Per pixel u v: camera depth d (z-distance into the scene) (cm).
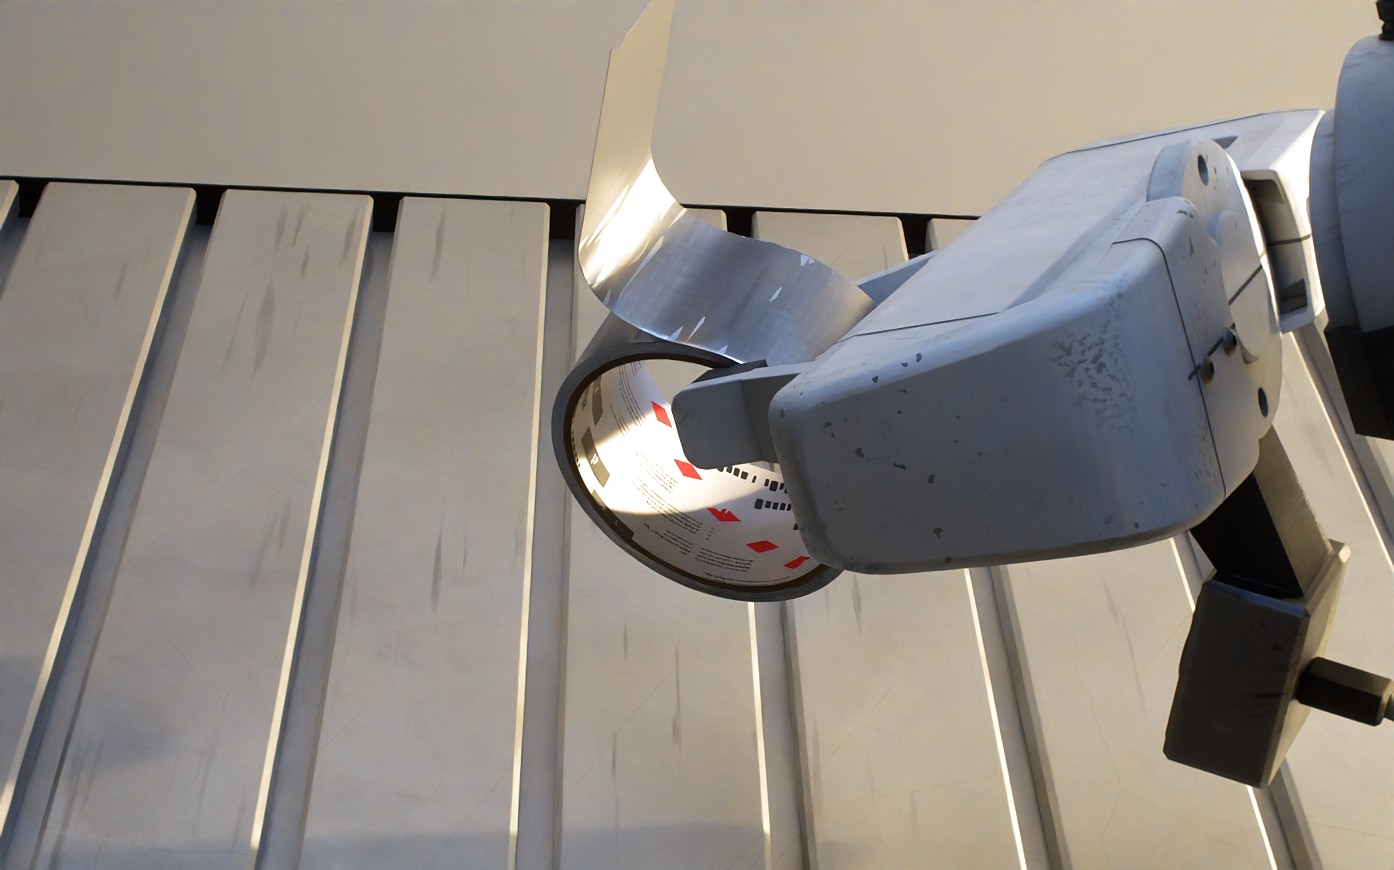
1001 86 110.9
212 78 110.4
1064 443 65.8
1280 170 75.6
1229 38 110.4
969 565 66.9
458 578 88.3
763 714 85.3
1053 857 79.1
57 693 84.5
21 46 109.9
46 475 92.4
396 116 111.0
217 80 110.5
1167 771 81.3
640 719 82.3
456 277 106.1
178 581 87.4
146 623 85.4
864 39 110.3
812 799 79.4
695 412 75.0
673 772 80.2
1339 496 95.2
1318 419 99.8
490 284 105.7
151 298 103.5
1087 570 90.5
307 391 98.1
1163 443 66.2
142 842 76.3
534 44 110.2
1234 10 110.1
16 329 100.9
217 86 110.5
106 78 110.4
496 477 93.7
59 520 90.1
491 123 111.2
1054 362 65.4
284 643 84.8
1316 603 73.8
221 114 110.9
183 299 106.7
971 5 109.9
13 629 84.7
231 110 110.9
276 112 110.9
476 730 81.5
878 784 80.1
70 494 91.5
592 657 84.9
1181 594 89.5
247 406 97.0
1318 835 79.1
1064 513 66.1
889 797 79.6
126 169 111.6
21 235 110.6
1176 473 66.5
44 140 111.2
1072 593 89.3
